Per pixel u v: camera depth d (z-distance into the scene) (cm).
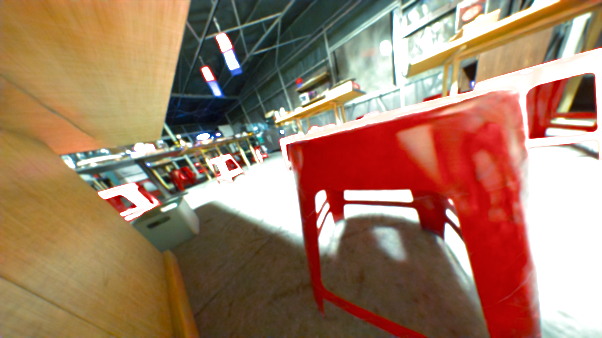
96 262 25.8
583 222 33.6
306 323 30.1
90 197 41.3
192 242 74.0
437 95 134.5
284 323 31.1
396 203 43.5
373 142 11.4
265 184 139.5
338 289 34.5
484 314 12.9
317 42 279.9
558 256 29.1
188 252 66.5
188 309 37.9
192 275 52.0
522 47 119.1
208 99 482.3
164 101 40.6
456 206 10.8
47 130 35.0
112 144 66.8
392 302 29.4
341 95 117.4
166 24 19.6
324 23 255.4
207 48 269.7
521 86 52.7
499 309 12.4
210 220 94.2
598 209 35.4
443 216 34.5
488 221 10.7
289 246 52.4
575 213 35.9
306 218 21.2
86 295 20.0
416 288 30.5
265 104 447.8
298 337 28.3
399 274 33.9
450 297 27.7
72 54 19.9
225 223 84.1
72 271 20.7
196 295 43.7
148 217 81.8
